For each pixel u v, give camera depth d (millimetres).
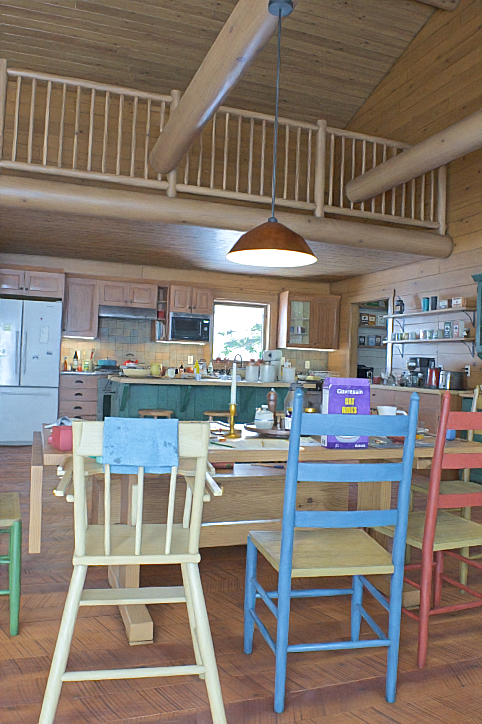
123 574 2448
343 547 2006
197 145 8334
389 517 1821
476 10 6099
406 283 7188
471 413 2063
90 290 7500
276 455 2229
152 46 7088
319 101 8232
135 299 7703
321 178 5916
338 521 1777
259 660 2085
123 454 1467
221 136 8460
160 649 2136
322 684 1935
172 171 5383
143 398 5680
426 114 6906
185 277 8282
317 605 2601
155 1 6458
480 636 2323
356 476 1769
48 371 6921
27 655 2036
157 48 7124
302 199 8908
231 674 1980
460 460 2076
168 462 1490
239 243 2621
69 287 7416
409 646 2227
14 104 7478
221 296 8441
